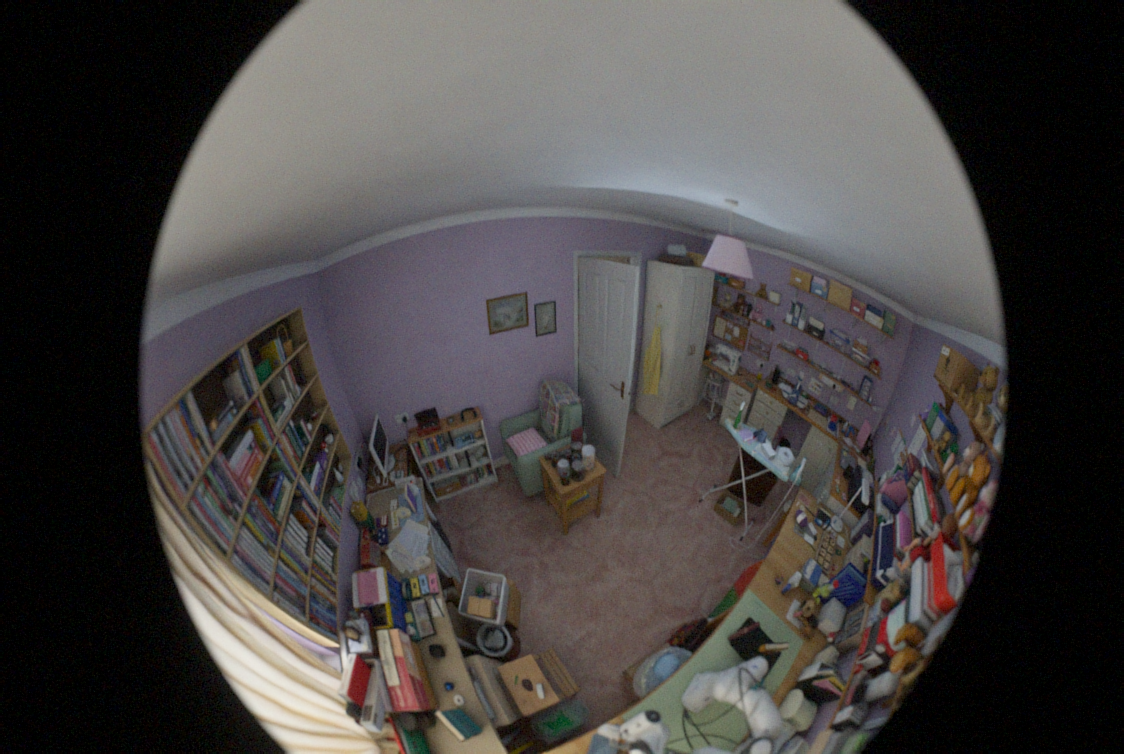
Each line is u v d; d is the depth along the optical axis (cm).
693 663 65.5
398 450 195.5
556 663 101.7
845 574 48.9
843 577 49.3
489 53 13.9
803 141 17.9
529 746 51.4
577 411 236.5
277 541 29.4
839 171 17.5
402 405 199.5
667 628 131.7
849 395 167.4
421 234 155.8
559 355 273.8
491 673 77.7
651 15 7.4
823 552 84.0
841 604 43.2
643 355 332.6
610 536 213.5
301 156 12.0
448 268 180.6
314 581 40.7
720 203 101.5
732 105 20.1
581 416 242.0
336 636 34.1
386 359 176.9
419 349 192.4
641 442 320.4
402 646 54.4
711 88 18.0
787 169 32.3
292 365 78.2
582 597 163.8
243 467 23.0
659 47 12.6
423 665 59.5
